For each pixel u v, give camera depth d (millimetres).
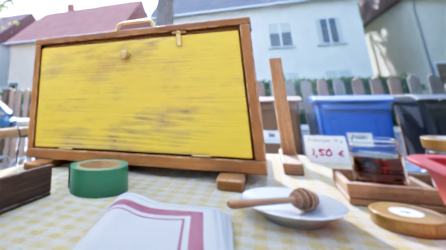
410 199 387
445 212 372
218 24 597
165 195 460
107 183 457
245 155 521
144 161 582
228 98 556
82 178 461
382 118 2114
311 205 367
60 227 346
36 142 694
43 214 387
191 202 427
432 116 2013
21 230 338
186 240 285
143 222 334
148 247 277
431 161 271
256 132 520
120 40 690
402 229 319
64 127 675
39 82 739
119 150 612
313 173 587
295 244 299
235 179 478
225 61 575
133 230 312
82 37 716
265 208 388
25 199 422
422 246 293
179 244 278
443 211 373
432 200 379
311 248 291
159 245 281
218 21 599
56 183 534
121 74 654
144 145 594
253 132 522
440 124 1983
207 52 593
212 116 559
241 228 338
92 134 644
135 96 628
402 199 390
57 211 397
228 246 276
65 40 733
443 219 320
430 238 307
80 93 682
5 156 3731
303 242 303
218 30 608
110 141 624
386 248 290
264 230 332
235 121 541
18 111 4143
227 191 477
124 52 640
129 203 365
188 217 339
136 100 625
